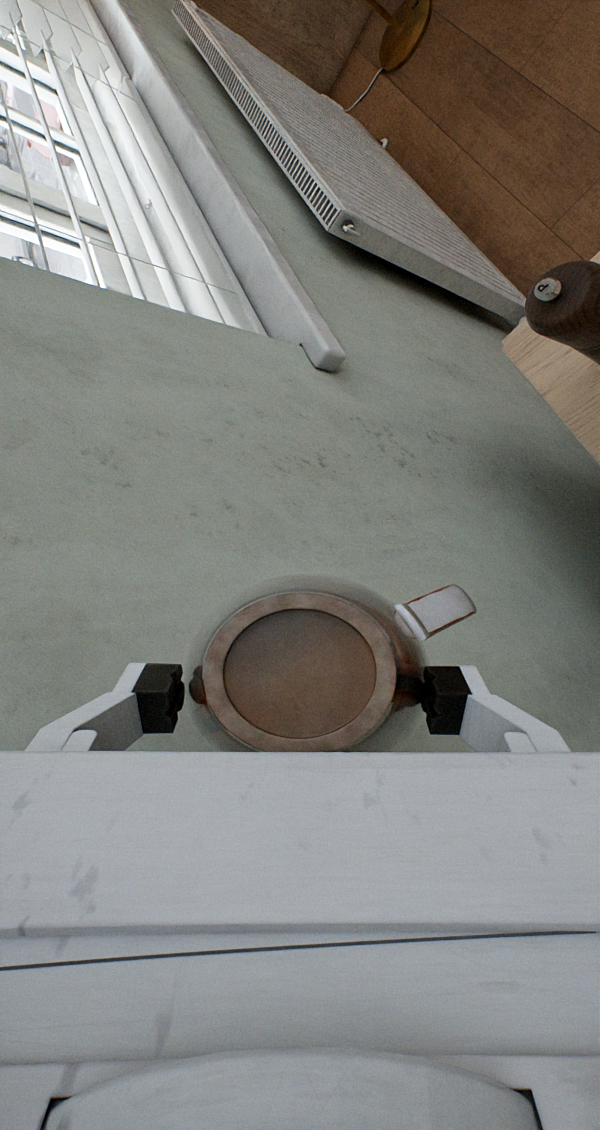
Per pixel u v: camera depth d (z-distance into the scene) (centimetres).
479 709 14.3
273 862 8.8
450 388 75.7
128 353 41.9
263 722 14.2
